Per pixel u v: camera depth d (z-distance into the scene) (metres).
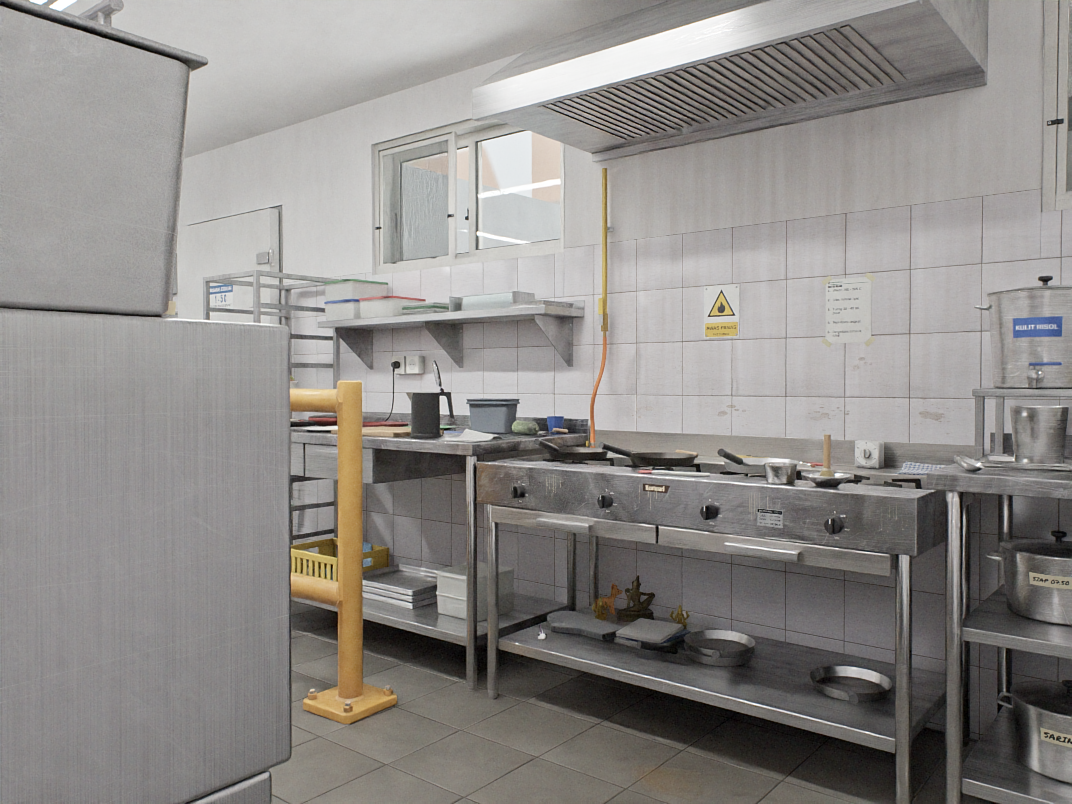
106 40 0.621
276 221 4.705
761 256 2.965
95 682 0.614
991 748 2.148
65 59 0.601
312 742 2.538
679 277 3.168
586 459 2.904
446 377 3.939
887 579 2.715
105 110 0.624
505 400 3.394
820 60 2.386
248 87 4.070
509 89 2.732
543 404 3.582
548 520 2.652
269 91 4.125
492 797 2.201
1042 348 2.138
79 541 0.604
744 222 3.008
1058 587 1.996
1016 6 2.474
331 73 3.884
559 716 2.729
